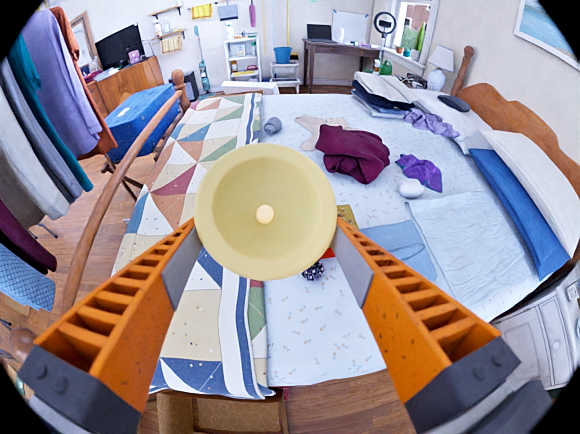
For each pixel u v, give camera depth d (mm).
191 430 555
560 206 319
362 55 2079
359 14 1954
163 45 1874
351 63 2585
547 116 481
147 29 1743
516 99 665
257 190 126
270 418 642
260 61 2493
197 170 677
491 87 788
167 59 2193
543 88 441
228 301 416
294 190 125
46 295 260
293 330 398
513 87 655
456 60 1048
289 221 125
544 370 268
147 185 602
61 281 939
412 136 870
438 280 447
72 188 413
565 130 384
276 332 396
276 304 434
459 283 433
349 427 600
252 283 450
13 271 174
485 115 915
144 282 55
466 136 776
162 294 61
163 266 65
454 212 581
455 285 431
